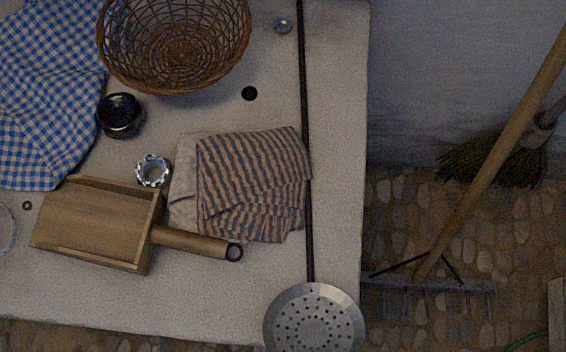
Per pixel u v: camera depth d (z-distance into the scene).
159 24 0.866
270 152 0.753
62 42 0.849
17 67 0.824
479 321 1.516
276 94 0.844
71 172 0.805
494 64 1.077
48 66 0.840
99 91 0.817
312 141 0.820
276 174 0.749
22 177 0.795
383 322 1.517
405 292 1.507
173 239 0.729
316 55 0.865
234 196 0.735
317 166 0.808
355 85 0.849
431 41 1.029
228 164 0.741
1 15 0.891
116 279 0.757
